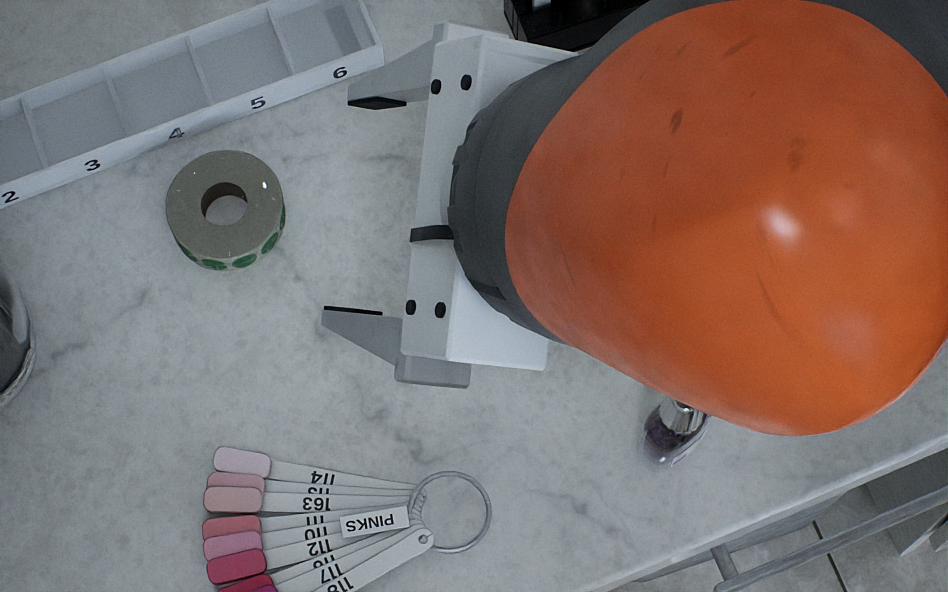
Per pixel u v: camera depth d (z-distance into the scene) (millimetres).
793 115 483
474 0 1011
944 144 512
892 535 1791
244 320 948
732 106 489
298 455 923
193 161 959
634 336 524
